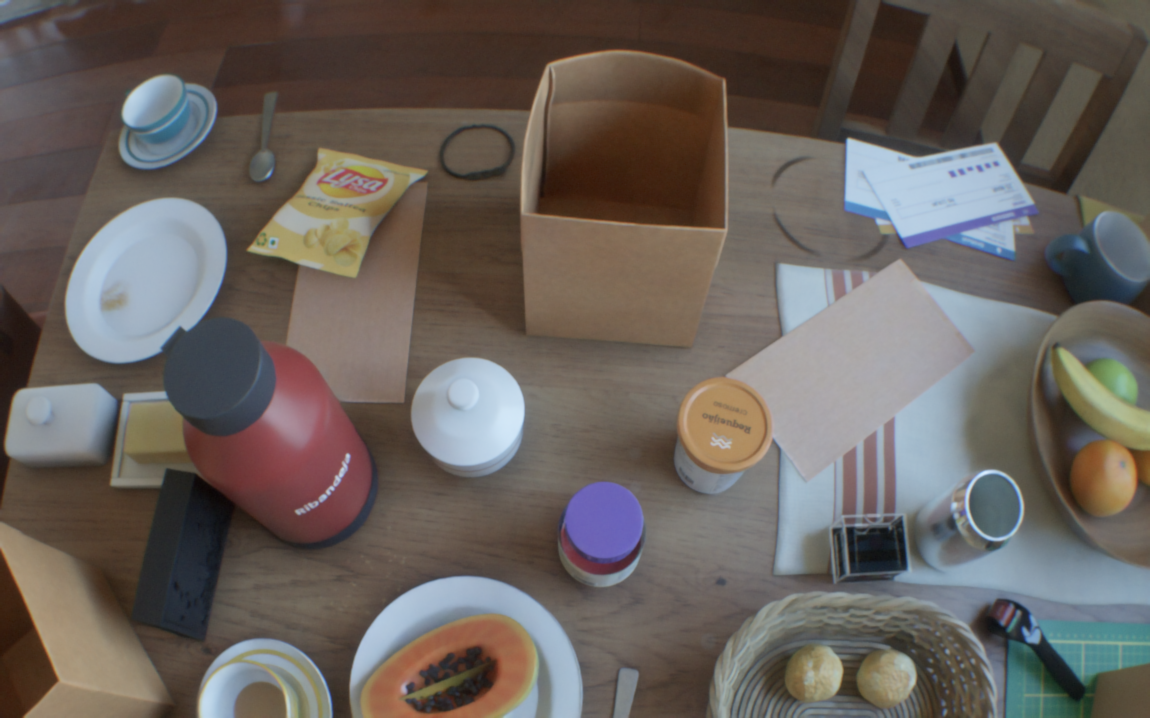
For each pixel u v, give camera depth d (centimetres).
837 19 184.0
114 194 88.0
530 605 74.7
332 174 84.3
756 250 84.1
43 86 186.8
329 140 88.3
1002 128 156.4
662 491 78.7
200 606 74.4
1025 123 99.4
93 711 63.0
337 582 77.4
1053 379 78.4
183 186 87.7
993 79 93.9
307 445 60.1
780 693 74.0
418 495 79.1
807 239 84.4
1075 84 121.3
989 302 82.6
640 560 77.4
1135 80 100.3
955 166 86.3
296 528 70.5
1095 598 75.4
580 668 75.4
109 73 185.9
